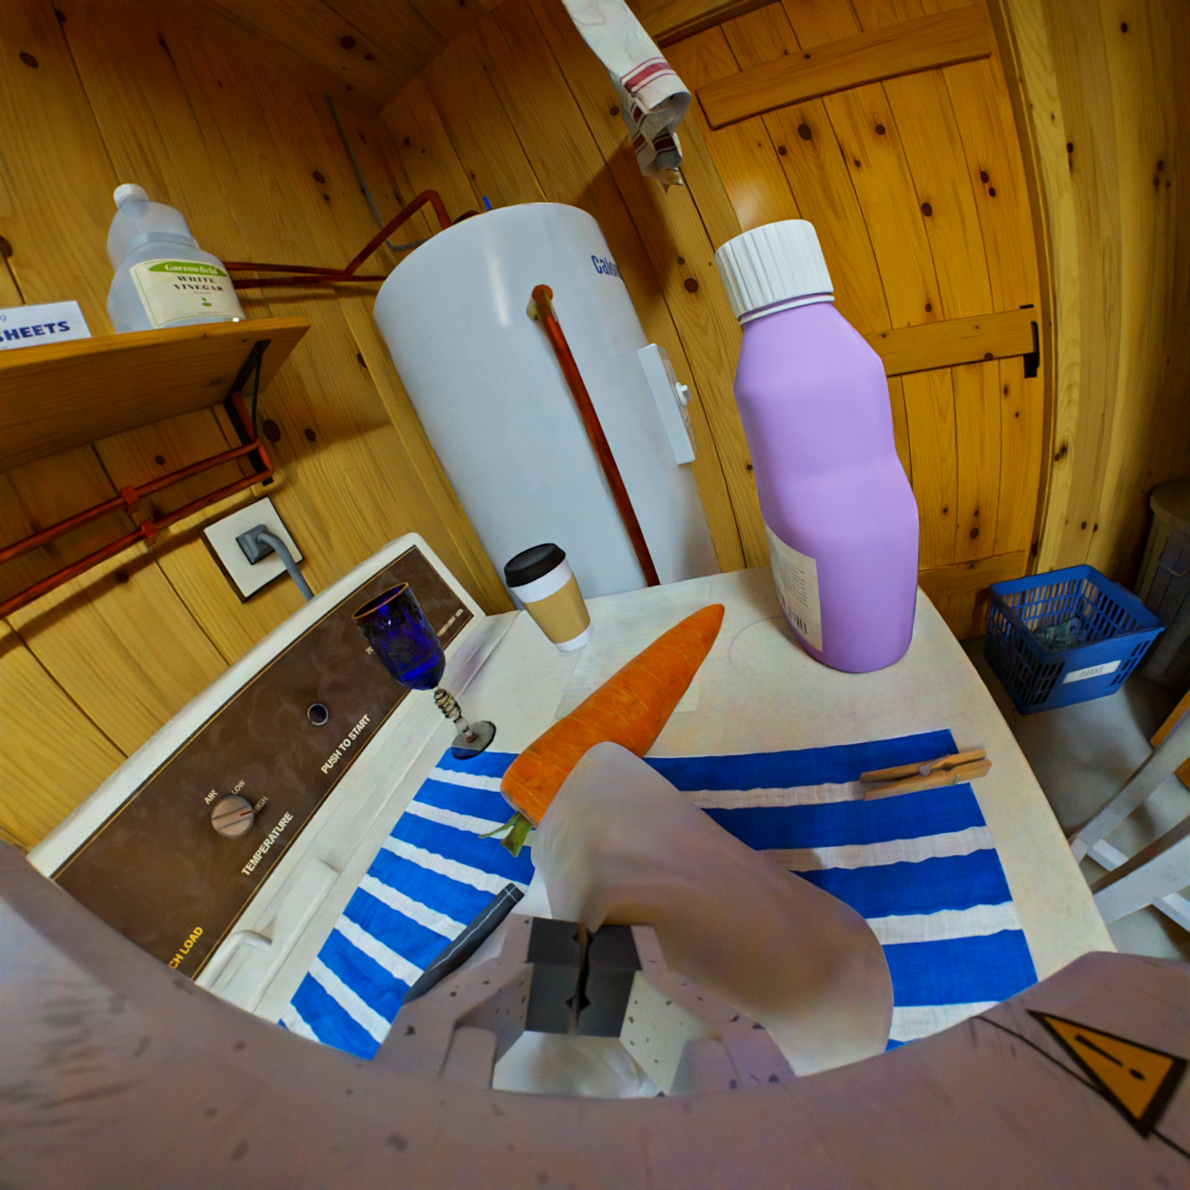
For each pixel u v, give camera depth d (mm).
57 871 92
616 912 63
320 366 558
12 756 134
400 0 290
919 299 618
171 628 319
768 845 161
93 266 188
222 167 302
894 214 524
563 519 595
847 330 164
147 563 297
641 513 617
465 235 386
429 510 806
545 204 403
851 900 119
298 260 484
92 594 233
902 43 273
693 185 603
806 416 181
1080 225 331
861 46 306
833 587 204
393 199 705
